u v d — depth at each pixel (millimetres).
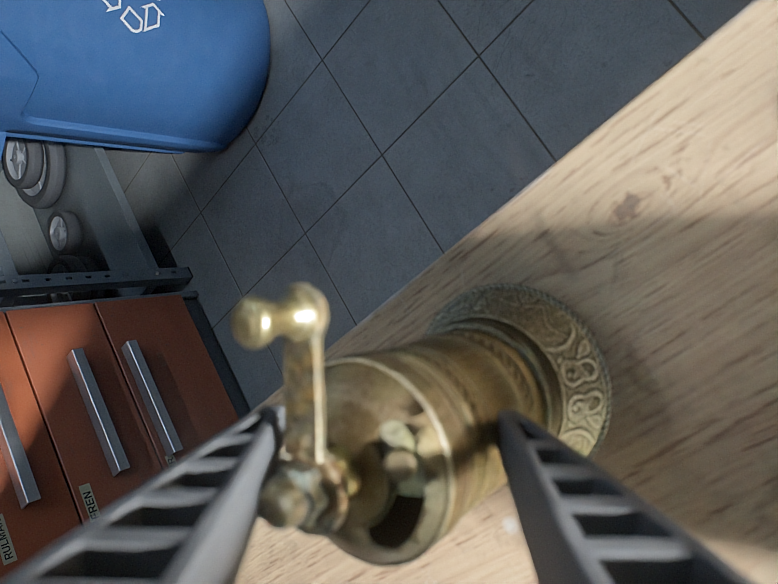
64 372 1287
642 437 191
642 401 190
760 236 168
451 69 1191
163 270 1664
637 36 986
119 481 1234
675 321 183
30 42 1033
